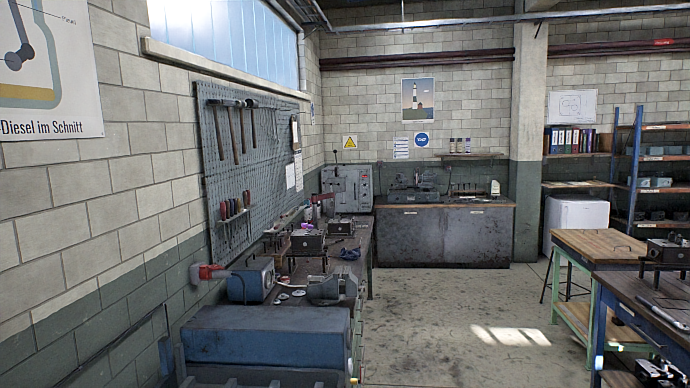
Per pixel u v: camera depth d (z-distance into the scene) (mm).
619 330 3082
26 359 1068
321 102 5515
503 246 4964
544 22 4733
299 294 2253
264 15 3422
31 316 1085
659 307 2058
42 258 1121
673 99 5017
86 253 1281
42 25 1127
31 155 1092
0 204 1004
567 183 5113
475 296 4289
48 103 1143
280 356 1613
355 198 5070
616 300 2326
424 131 5456
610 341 2949
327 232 3495
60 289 1180
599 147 5183
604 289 2495
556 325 3624
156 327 1649
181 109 1868
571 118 5197
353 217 4036
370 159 5611
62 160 1193
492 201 5006
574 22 5006
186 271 1892
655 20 4893
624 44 4884
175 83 1820
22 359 1057
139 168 1554
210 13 2404
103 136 1357
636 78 5027
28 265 1078
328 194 3596
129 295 1485
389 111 5467
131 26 1518
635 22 4923
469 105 5327
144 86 1592
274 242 2729
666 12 4534
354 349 2307
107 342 1369
